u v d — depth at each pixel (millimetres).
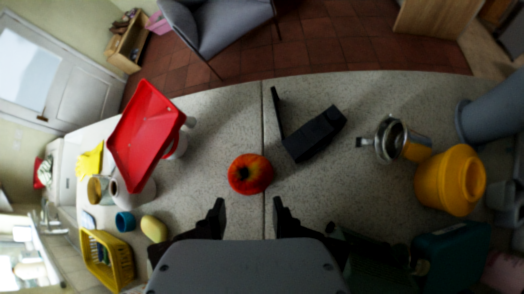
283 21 1471
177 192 357
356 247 170
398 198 231
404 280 106
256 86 355
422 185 195
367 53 1167
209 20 1069
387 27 1146
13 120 588
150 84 257
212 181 338
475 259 89
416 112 246
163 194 368
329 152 287
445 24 748
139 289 262
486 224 99
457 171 130
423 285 127
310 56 1308
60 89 1109
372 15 1213
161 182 376
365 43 1187
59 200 689
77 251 458
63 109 1173
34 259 253
